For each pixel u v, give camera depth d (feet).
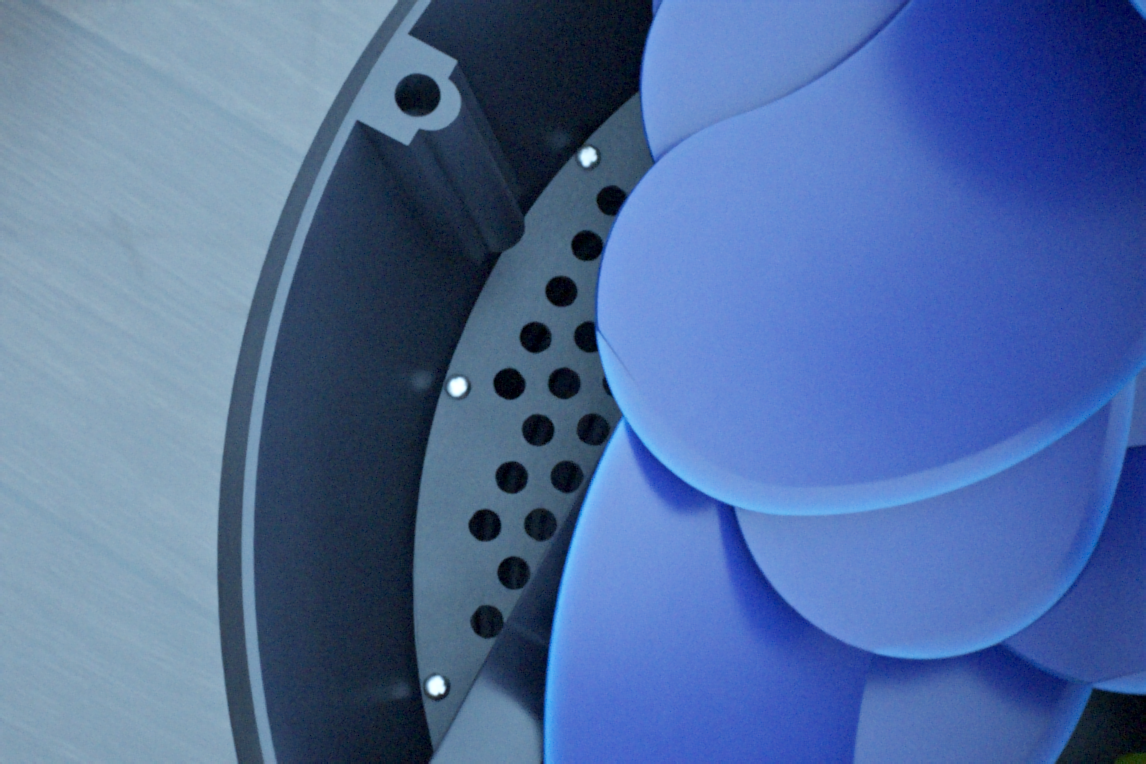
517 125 1.651
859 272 1.425
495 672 1.387
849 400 1.419
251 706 1.354
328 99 2.062
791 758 1.473
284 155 2.050
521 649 1.417
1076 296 1.446
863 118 1.431
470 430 1.670
